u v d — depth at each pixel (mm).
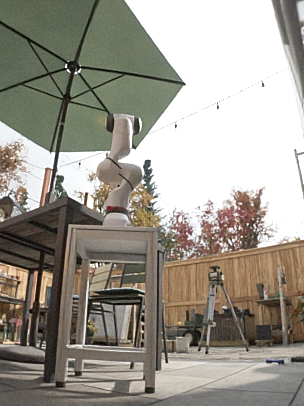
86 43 2389
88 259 1514
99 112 3133
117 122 1553
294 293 5863
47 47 2433
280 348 3805
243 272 6733
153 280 1134
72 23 2134
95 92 2957
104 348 1357
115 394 948
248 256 6780
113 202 1407
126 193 1442
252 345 5391
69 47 2450
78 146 3471
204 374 1505
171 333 6936
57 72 2743
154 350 1039
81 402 798
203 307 7061
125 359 1028
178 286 7664
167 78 2541
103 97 2976
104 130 3296
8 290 7976
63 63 2684
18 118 3042
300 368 1530
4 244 2065
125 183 1446
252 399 851
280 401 799
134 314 4482
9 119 3017
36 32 2210
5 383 942
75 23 2138
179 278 7722
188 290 7455
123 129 1527
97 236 1198
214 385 1145
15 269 8336
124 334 4191
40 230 1734
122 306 4364
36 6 1909
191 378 1362
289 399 816
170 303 7625
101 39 2285
